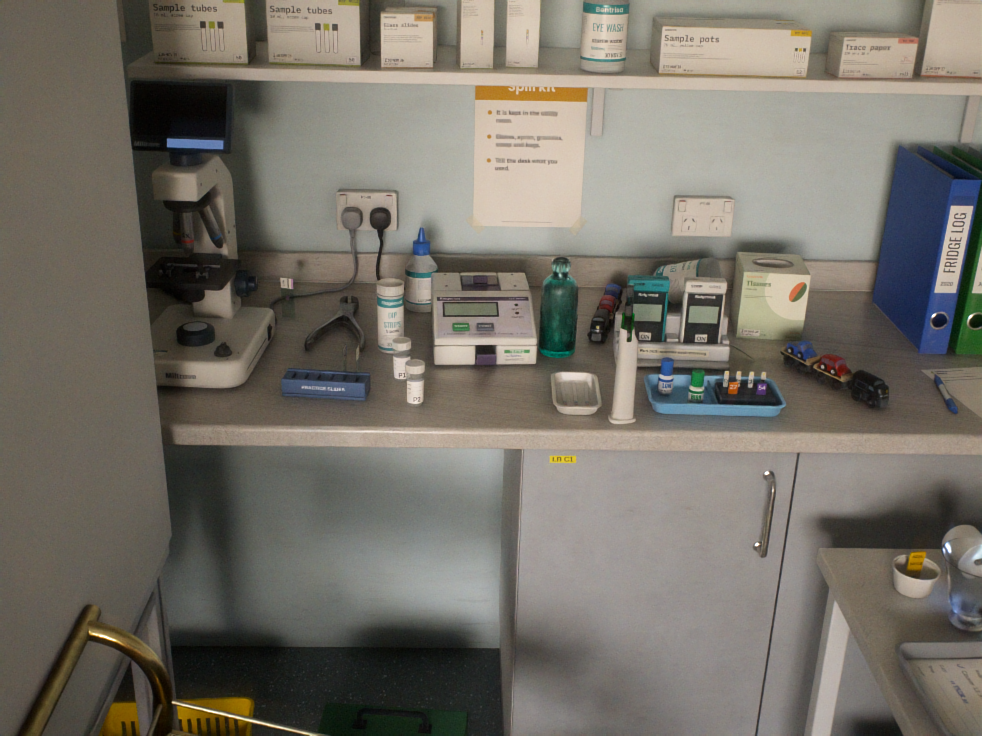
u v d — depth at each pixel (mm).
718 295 1867
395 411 1725
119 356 1384
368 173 2178
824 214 2227
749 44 1818
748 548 1791
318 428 1673
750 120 2150
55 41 1154
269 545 2511
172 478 2439
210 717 2228
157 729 1282
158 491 1572
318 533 2501
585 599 1825
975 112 2138
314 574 2544
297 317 2071
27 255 1089
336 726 2072
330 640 2617
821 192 2209
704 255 2257
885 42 1824
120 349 1388
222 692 2473
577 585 1814
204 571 2535
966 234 1897
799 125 2155
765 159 2181
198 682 2501
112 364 1357
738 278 2042
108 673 1362
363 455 2424
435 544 2518
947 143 2175
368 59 1907
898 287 2080
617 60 1828
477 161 2172
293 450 2417
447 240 2235
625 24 1814
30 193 1094
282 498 2463
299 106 2124
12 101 1047
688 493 1749
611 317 2039
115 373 1369
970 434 1701
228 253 1875
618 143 2163
